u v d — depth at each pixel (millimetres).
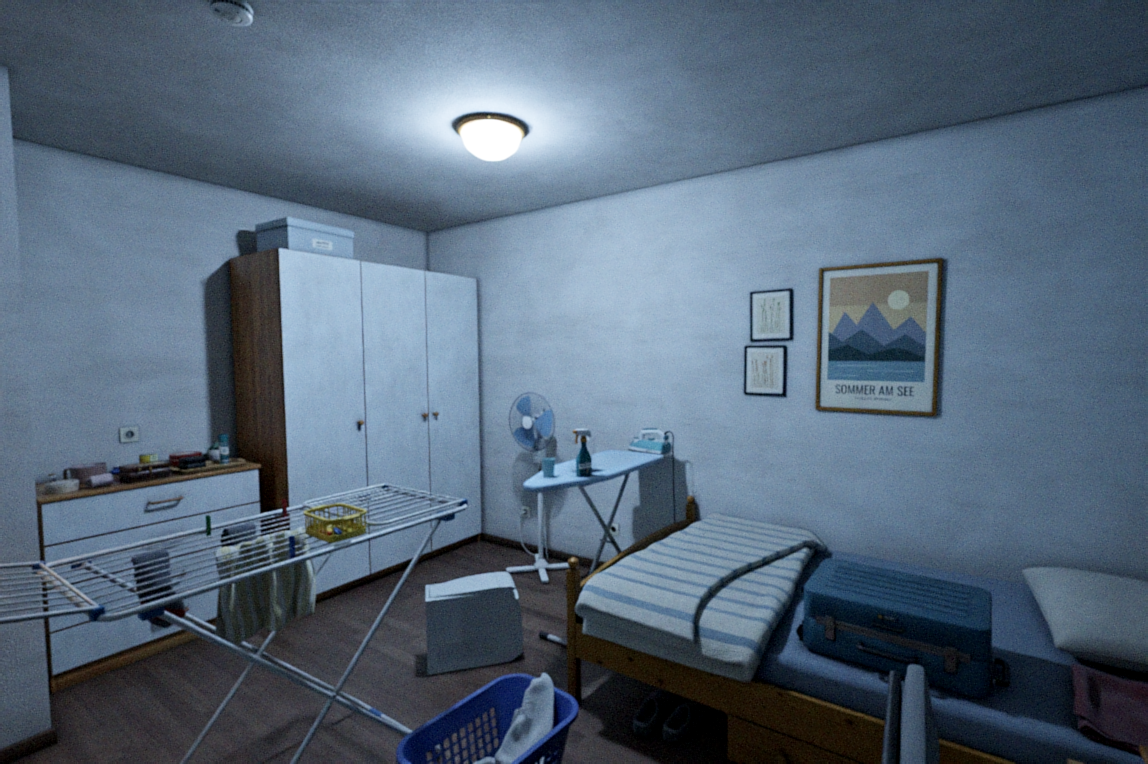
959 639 1600
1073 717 1518
